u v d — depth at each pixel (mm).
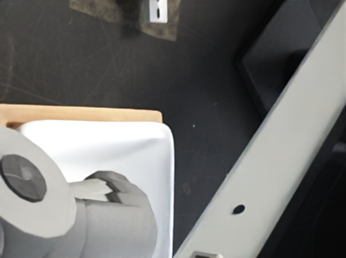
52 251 109
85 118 349
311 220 254
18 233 99
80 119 347
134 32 421
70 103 390
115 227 118
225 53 477
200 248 271
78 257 113
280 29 504
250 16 494
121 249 119
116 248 118
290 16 512
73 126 327
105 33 406
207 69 465
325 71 315
